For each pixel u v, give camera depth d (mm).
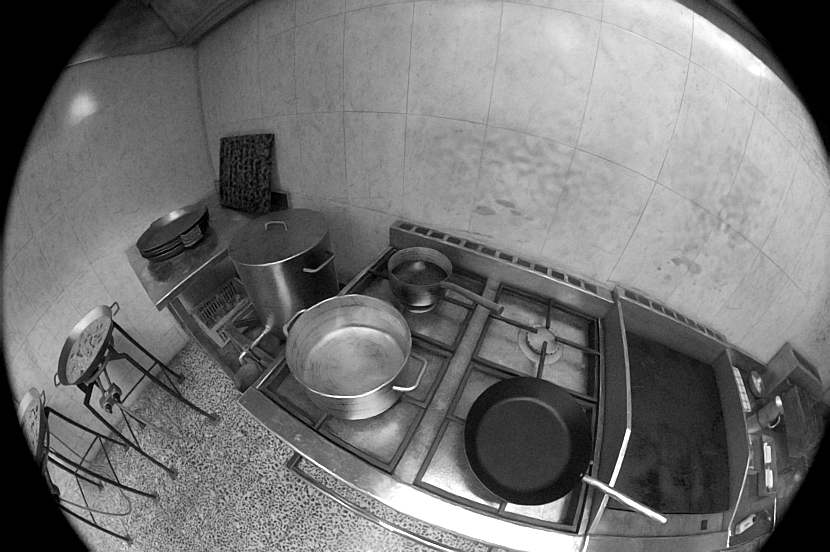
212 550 573
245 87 810
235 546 643
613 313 692
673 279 614
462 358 679
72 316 549
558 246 761
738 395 402
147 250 729
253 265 672
